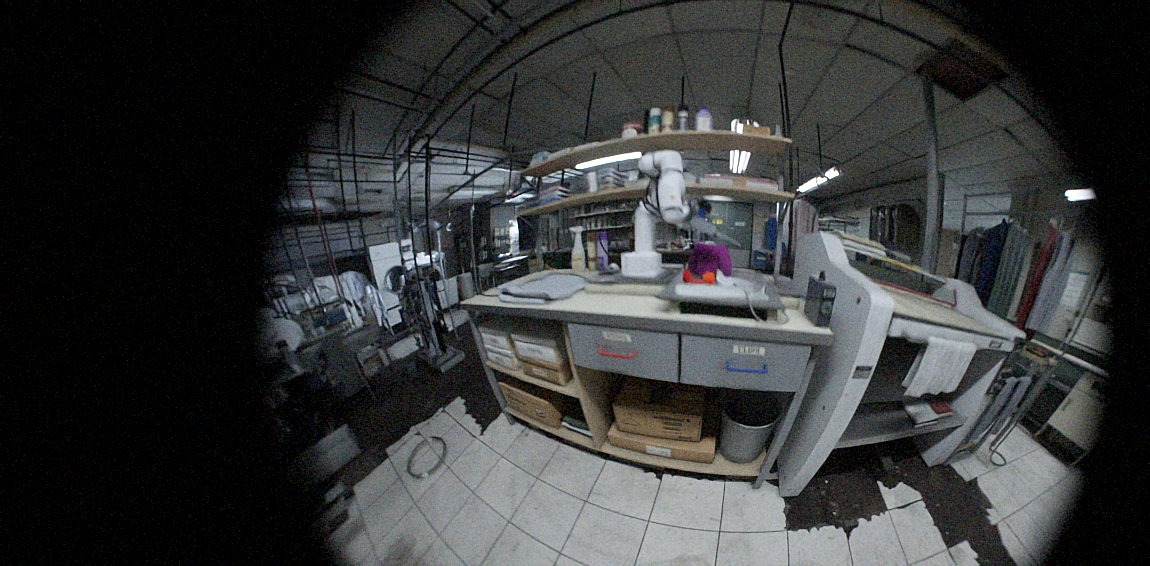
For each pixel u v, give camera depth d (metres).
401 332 2.212
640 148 1.003
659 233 3.134
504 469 0.855
